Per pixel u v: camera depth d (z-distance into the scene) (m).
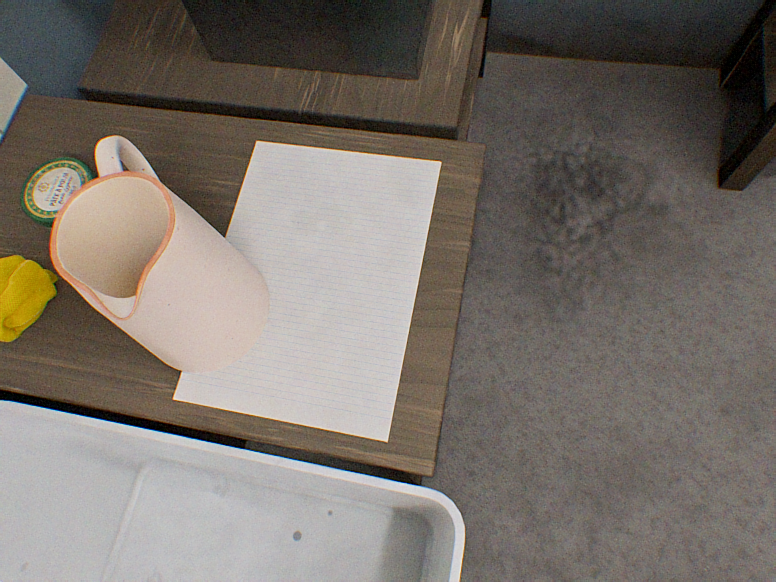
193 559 0.772
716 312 1.364
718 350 1.332
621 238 1.457
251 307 0.512
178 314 0.431
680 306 1.378
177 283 0.407
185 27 0.781
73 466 0.686
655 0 1.445
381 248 0.562
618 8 1.486
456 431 1.330
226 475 0.806
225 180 0.612
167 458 0.819
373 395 0.511
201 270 0.426
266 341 0.540
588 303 1.405
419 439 0.494
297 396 0.518
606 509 1.238
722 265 1.403
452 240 0.558
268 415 0.515
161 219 0.487
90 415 0.924
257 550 0.767
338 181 0.595
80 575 0.726
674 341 1.350
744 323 1.348
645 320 1.375
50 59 0.732
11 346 0.568
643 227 1.461
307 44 0.684
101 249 0.464
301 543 0.764
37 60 0.713
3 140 0.682
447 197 0.576
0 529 0.594
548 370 1.357
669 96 1.591
